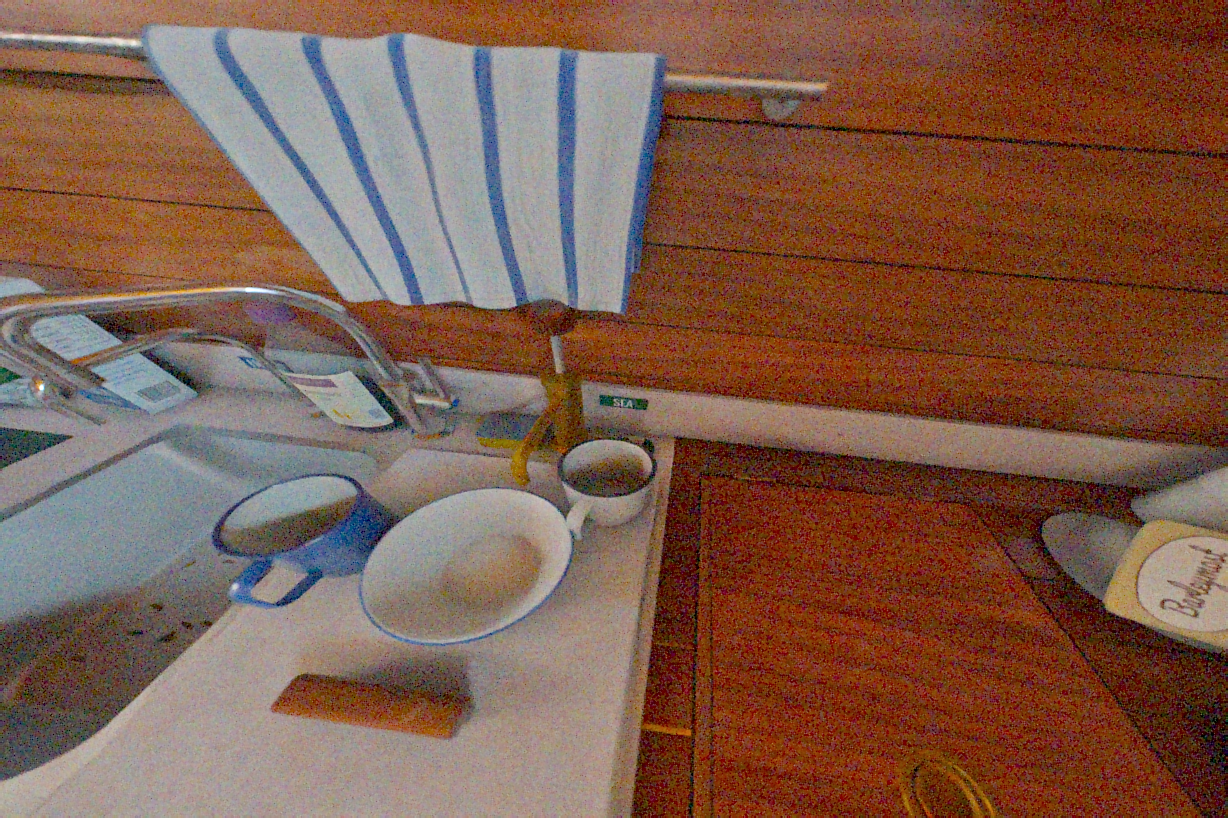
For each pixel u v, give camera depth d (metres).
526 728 0.223
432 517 0.296
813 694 0.259
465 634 0.223
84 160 0.282
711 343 0.360
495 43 0.201
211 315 0.412
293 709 0.204
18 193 0.312
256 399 0.498
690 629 0.290
